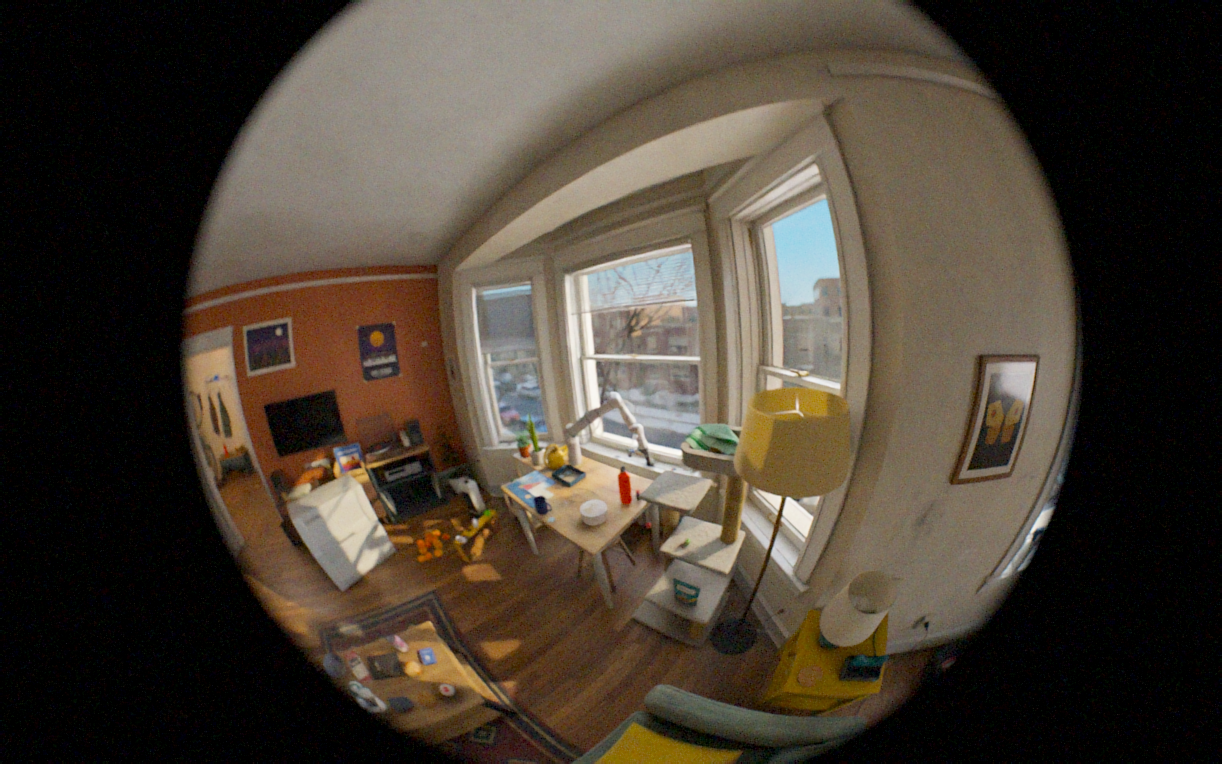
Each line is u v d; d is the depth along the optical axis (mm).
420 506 1878
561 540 1813
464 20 197
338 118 257
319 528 645
